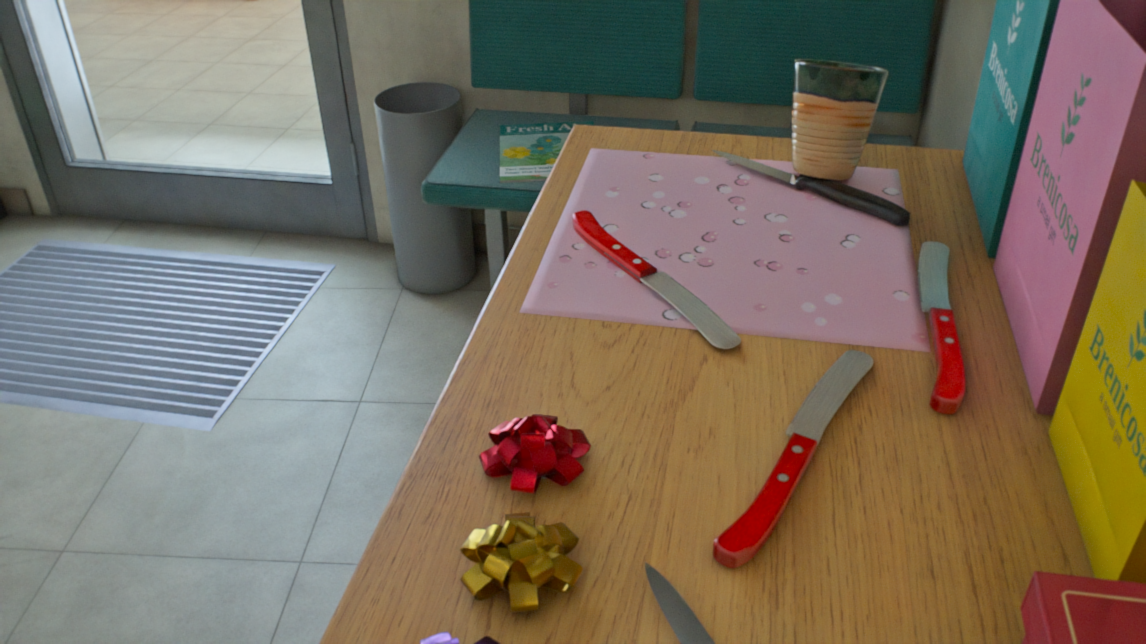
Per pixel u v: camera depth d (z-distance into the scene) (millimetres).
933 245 788
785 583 512
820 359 675
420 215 2291
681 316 722
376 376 2146
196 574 1683
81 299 2425
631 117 2291
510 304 740
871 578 513
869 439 605
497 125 2170
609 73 2138
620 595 508
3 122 2664
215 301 2404
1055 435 587
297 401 2078
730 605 501
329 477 1881
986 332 697
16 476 1896
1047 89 657
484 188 1921
